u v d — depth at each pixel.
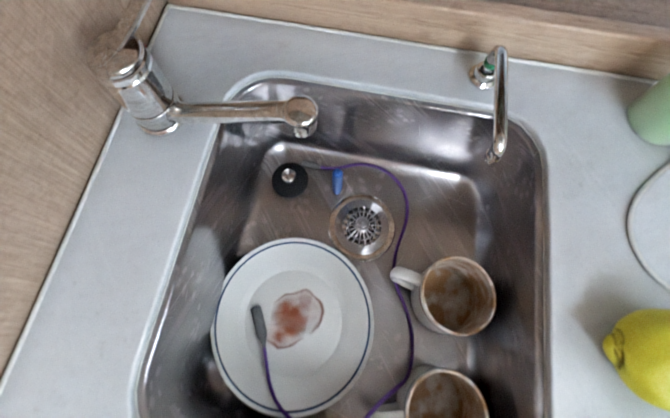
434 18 0.508
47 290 0.430
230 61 0.542
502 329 0.495
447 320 0.566
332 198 0.643
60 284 0.432
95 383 0.396
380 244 0.613
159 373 0.434
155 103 0.448
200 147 0.494
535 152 0.503
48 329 0.415
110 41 0.396
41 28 0.376
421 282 0.514
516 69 0.535
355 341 0.552
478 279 0.535
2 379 0.396
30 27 0.365
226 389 0.538
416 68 0.536
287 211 0.634
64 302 0.425
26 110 0.375
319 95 0.552
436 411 0.523
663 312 0.373
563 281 0.431
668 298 0.424
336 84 0.539
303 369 0.545
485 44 0.531
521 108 0.513
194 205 0.478
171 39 0.556
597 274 0.434
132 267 0.439
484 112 0.525
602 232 0.451
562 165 0.483
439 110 0.529
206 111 0.425
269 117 0.363
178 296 0.455
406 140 0.609
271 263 0.594
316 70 0.536
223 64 0.540
